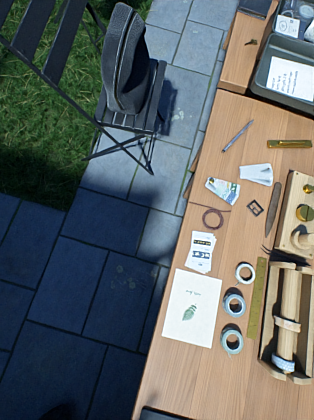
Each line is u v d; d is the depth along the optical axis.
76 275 1.137
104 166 1.290
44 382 1.017
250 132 0.551
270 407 0.411
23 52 0.575
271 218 0.496
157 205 1.253
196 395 0.408
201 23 1.609
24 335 1.058
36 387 1.011
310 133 0.562
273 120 0.564
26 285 1.112
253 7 0.636
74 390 1.017
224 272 0.465
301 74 0.535
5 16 0.534
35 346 1.049
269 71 0.534
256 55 0.612
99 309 1.105
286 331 0.398
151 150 1.334
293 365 0.382
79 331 1.076
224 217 0.494
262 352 0.421
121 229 1.208
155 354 0.420
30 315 1.080
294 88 0.529
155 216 1.237
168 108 1.413
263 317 0.445
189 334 0.432
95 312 1.101
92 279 1.138
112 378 1.037
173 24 1.584
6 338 1.050
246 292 0.458
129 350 1.074
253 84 0.508
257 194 0.512
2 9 0.528
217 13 1.636
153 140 1.351
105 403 1.012
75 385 1.022
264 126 0.558
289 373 0.385
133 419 0.394
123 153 1.317
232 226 0.490
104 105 0.875
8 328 1.060
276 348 0.424
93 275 1.142
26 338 1.056
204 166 0.521
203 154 0.529
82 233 1.191
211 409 0.404
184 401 0.405
